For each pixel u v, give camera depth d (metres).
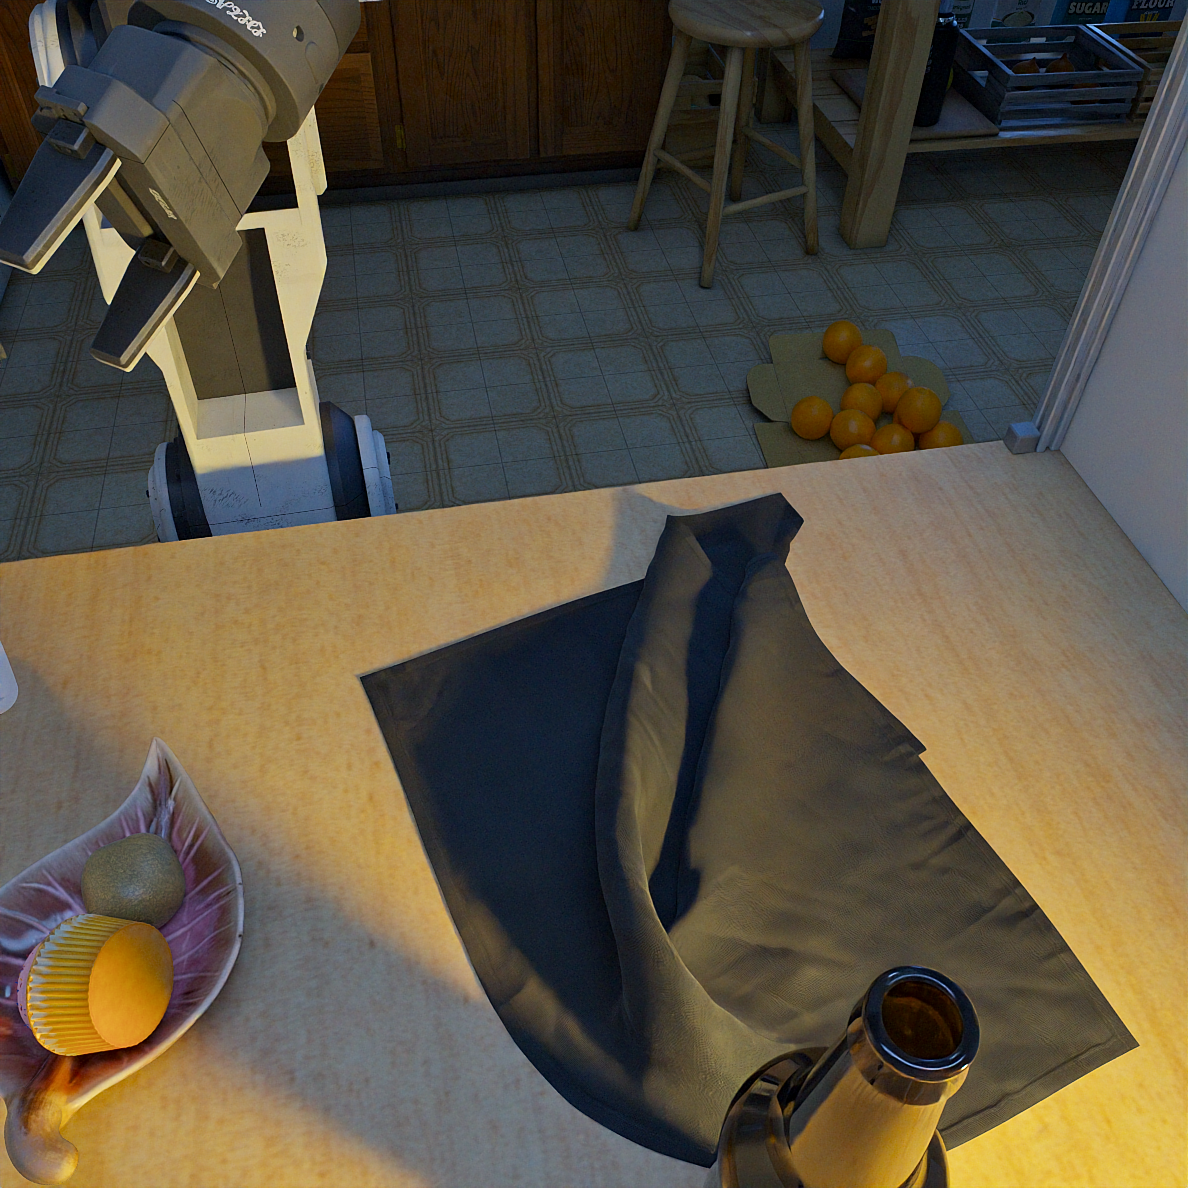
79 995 0.457
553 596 0.720
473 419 2.034
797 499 0.792
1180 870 0.586
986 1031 0.522
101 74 0.434
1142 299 0.719
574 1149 0.483
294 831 0.593
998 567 0.747
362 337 2.217
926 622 0.710
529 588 0.724
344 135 2.409
